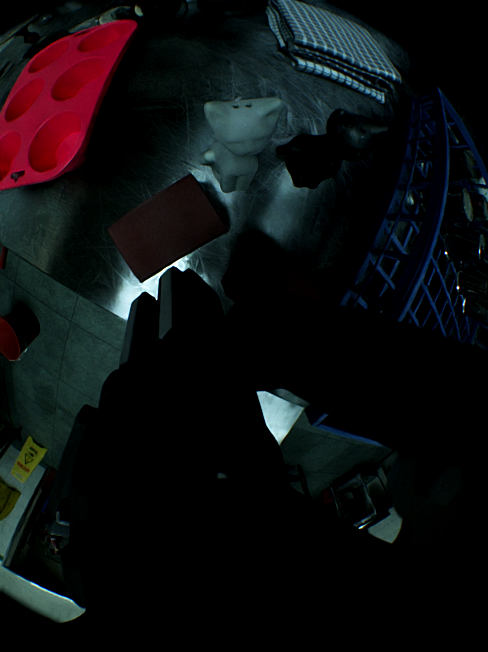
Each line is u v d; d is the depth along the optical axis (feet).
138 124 0.489
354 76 0.248
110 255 0.651
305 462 5.339
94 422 0.184
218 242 0.622
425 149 0.333
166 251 0.476
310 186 0.511
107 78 0.318
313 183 0.490
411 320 0.641
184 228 0.456
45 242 0.641
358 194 0.516
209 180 0.556
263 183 0.547
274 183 0.544
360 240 0.574
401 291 0.351
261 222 0.591
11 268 3.591
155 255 0.480
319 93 0.378
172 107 0.464
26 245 0.645
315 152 0.354
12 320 3.237
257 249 0.477
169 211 0.444
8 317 3.119
